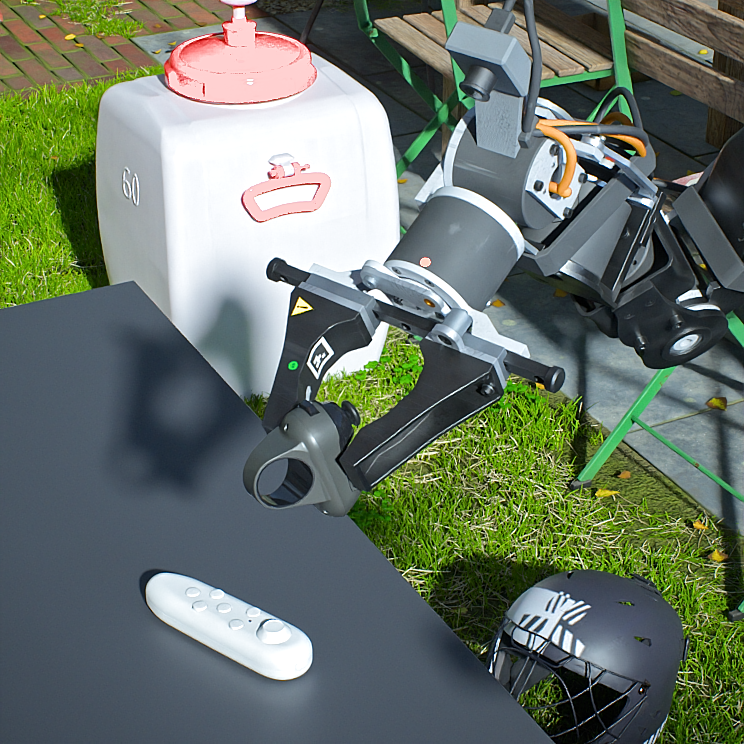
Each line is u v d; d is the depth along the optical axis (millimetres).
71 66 4472
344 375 3090
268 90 2847
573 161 941
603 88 4318
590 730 2302
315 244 2928
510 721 1094
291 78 2861
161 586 1176
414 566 2615
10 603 1196
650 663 2174
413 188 3817
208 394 1437
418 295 920
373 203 2951
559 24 3302
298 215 2892
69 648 1155
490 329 915
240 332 2940
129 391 1441
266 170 2844
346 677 1130
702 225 1123
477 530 2676
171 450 1363
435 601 2545
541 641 2169
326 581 1218
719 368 3140
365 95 2928
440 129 4118
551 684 2379
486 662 2216
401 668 1138
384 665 1140
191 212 2808
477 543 2654
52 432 1386
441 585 2564
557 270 1006
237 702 1109
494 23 919
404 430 889
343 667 1138
